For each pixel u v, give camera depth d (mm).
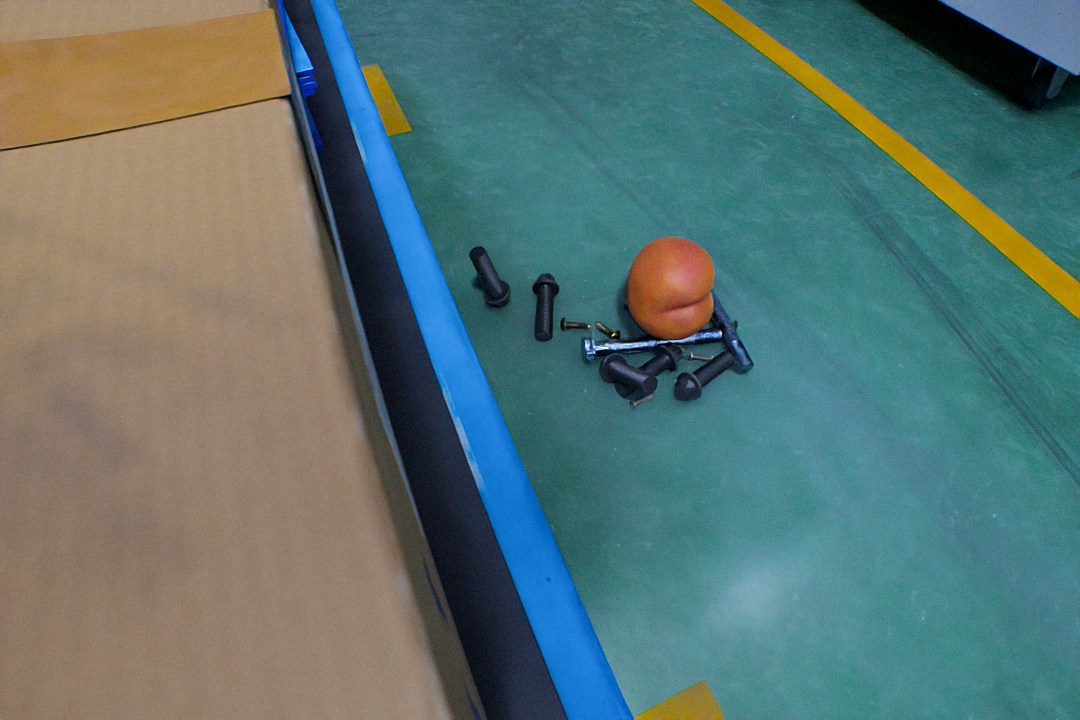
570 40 929
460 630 229
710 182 726
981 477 507
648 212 683
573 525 461
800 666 407
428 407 287
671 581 439
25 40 131
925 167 793
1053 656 418
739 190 721
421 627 64
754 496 484
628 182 713
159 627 60
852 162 782
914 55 1016
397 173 397
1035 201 771
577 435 507
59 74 122
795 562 453
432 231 641
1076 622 435
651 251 507
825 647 415
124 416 75
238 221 98
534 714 213
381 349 305
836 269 651
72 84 120
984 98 940
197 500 69
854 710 391
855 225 701
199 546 66
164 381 78
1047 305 647
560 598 243
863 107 878
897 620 429
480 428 287
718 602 432
